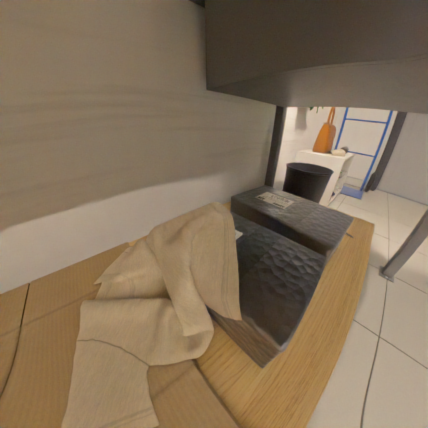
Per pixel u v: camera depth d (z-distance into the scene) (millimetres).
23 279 300
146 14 255
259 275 218
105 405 133
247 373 189
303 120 893
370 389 237
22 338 180
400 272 505
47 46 192
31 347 172
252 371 191
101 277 296
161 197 479
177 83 366
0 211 235
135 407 136
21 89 195
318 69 193
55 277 290
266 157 780
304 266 230
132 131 350
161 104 365
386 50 123
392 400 218
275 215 367
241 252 259
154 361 181
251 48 241
